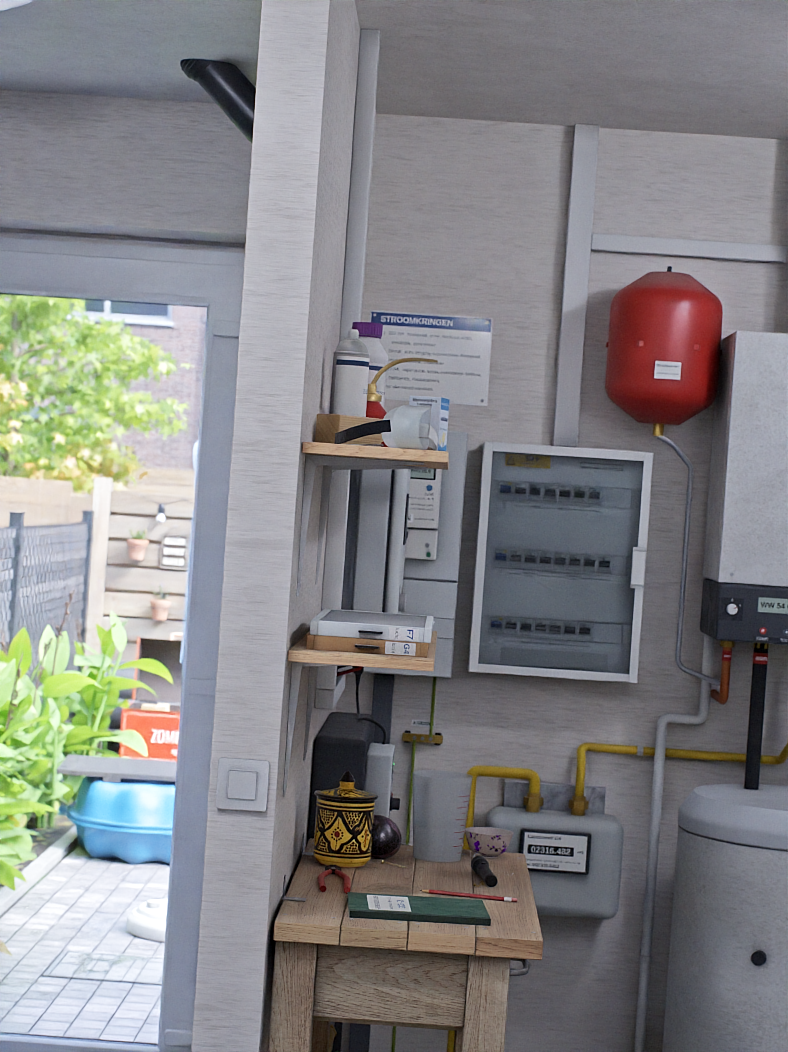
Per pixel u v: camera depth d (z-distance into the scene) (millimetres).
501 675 5441
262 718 3552
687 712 5431
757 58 4486
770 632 5079
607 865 5259
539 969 5446
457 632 5443
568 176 5425
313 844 4366
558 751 5440
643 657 5432
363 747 4515
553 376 5431
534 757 5441
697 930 4963
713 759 5384
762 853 4855
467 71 4828
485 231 5432
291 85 3541
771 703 5425
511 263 5431
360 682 5451
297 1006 3596
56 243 5670
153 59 4937
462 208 5433
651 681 5432
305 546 3858
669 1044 5052
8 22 4639
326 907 3713
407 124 5434
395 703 5449
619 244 5384
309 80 3541
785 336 5079
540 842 5248
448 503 5331
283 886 3753
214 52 4809
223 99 4910
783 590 5077
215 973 3558
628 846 5437
